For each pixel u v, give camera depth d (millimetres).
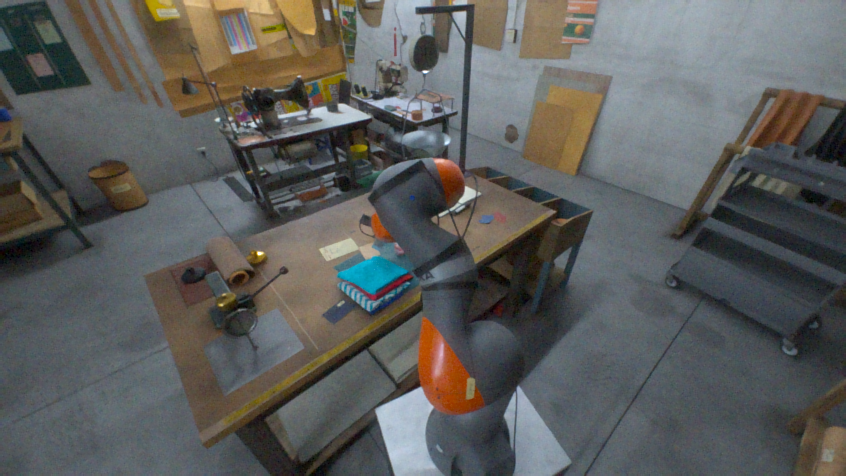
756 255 2266
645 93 3219
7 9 2441
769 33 2514
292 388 1009
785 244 2114
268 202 3126
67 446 1668
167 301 1254
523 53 3924
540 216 1720
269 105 2931
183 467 1599
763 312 2099
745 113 2786
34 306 2351
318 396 1602
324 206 3389
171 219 3173
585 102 3603
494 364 666
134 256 2760
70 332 2187
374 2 4108
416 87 5087
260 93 2823
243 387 994
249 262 1394
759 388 1920
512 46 4000
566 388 1891
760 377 1972
